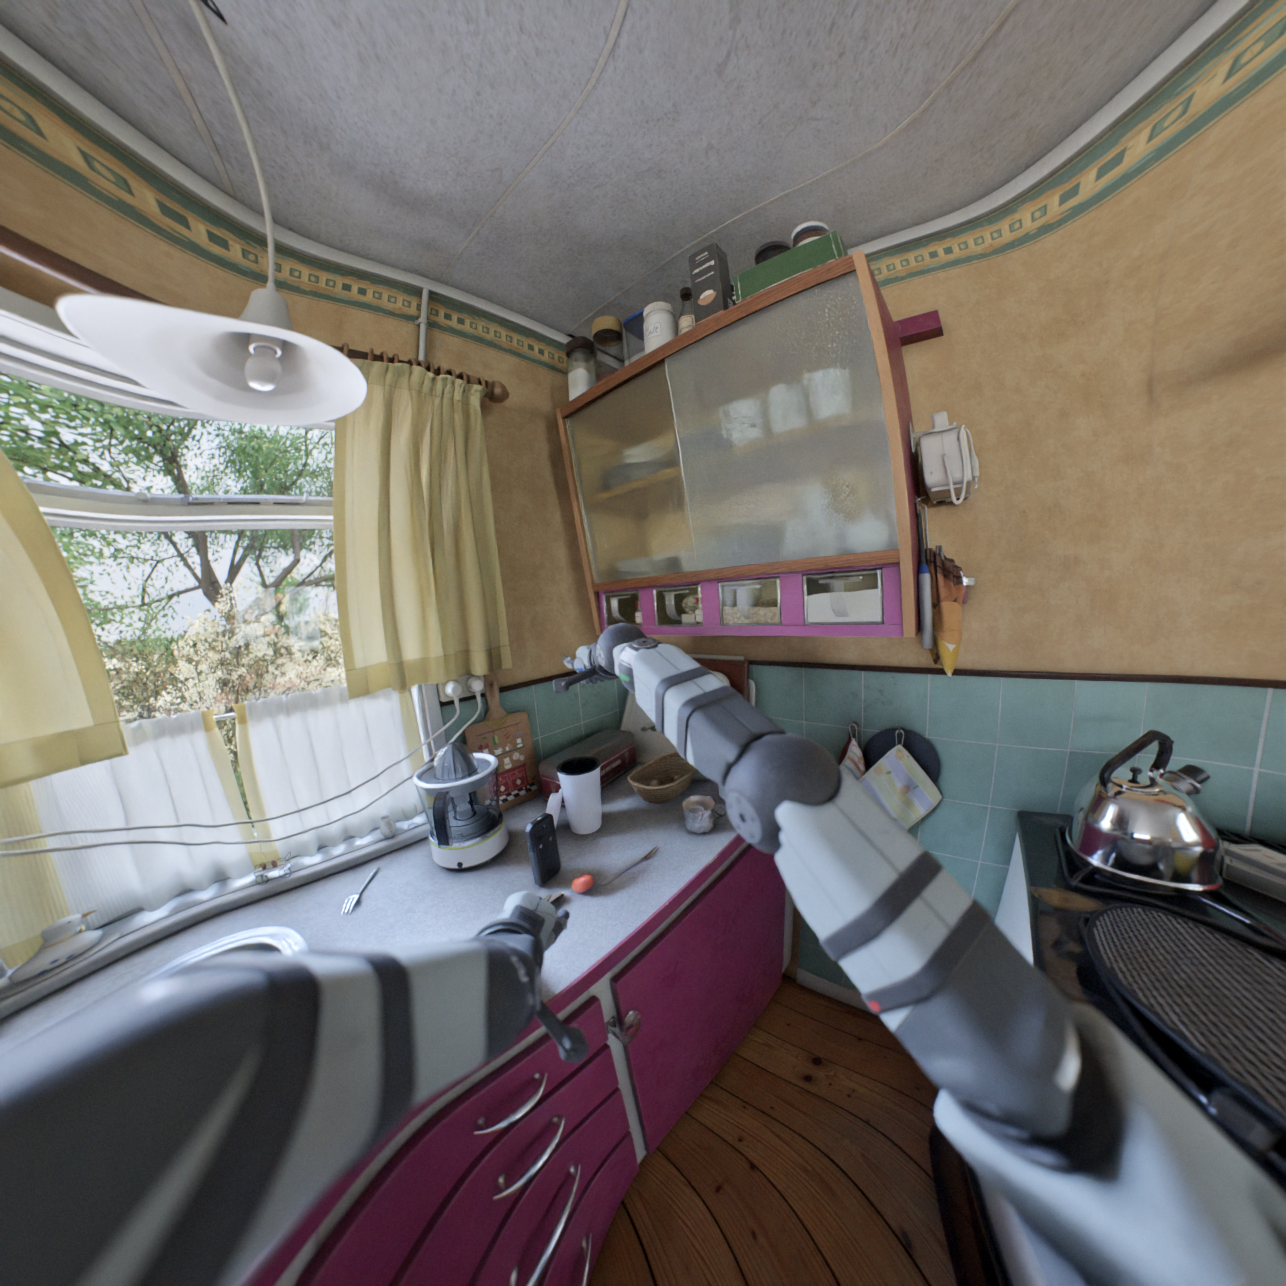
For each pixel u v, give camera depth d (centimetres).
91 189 42.7
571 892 64.5
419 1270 29.3
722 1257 51.5
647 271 86.8
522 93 41.6
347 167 47.2
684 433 80.3
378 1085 9.1
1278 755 44.1
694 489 82.5
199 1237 6.2
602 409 94.0
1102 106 47.6
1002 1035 13.1
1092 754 61.4
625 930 55.4
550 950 51.7
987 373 66.3
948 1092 14.1
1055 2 40.3
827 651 98.8
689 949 66.7
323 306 62.5
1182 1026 25.9
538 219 66.7
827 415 62.0
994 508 70.8
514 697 101.8
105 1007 7.3
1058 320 54.2
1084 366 53.3
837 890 20.8
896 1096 68.8
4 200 39.8
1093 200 48.7
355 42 37.8
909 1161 58.4
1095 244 49.0
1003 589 71.8
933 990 15.6
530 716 105.5
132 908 46.3
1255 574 43.6
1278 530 42.3
